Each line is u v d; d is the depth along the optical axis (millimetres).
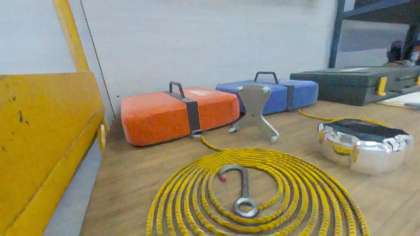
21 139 134
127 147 380
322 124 305
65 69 515
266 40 826
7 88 132
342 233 164
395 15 1021
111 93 588
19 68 471
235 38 747
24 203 122
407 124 392
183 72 683
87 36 518
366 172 239
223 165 277
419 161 260
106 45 546
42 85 186
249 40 782
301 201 204
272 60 877
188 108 387
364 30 1183
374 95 560
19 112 139
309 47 976
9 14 437
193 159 312
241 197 208
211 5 663
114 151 366
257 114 368
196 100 413
